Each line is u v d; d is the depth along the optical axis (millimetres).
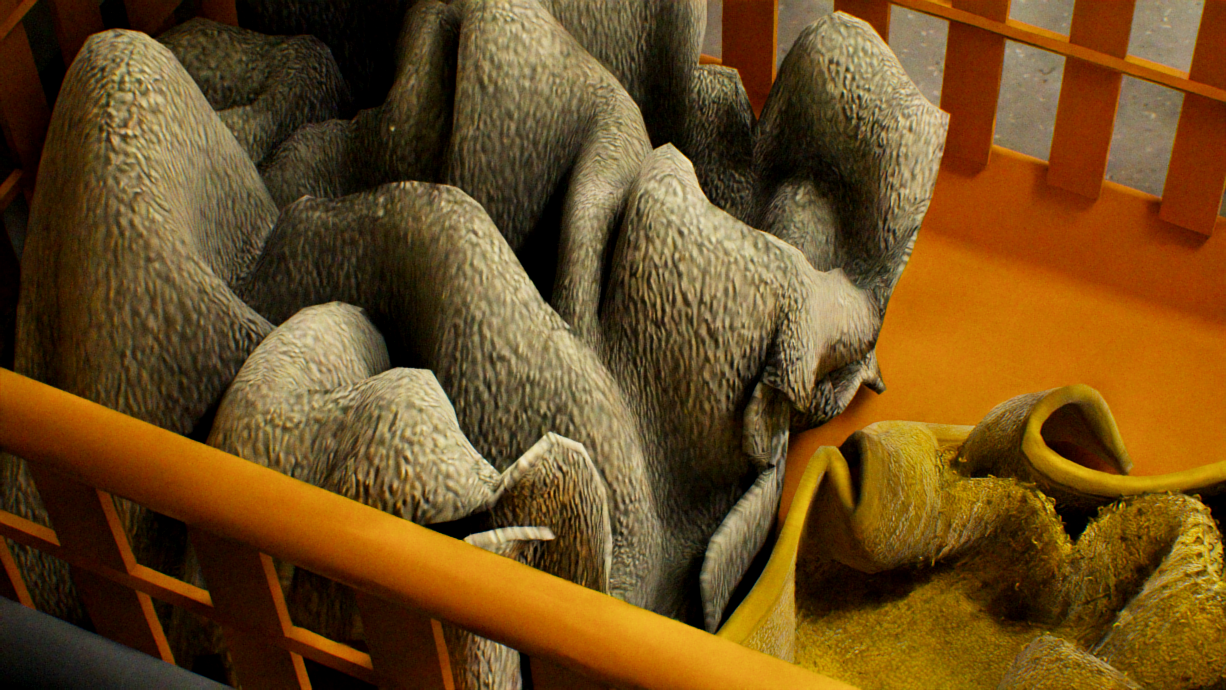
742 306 791
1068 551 847
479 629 589
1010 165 958
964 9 922
